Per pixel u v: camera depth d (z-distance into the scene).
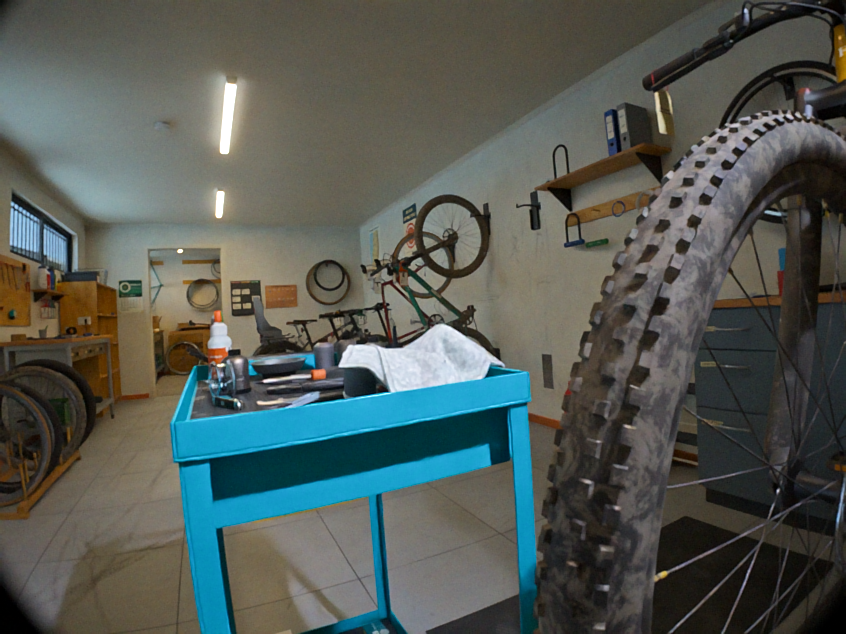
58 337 3.246
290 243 6.837
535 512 1.969
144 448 3.332
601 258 2.870
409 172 4.663
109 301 5.327
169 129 3.158
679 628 1.108
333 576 1.550
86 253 5.609
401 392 0.507
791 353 0.468
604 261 2.849
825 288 1.496
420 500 2.196
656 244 0.257
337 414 0.473
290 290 6.774
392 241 6.078
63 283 4.486
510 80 2.864
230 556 1.701
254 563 1.648
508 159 3.703
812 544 1.373
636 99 2.557
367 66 2.587
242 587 1.481
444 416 0.529
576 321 3.091
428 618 1.290
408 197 5.543
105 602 1.335
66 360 3.164
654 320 0.236
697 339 0.267
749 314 1.649
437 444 0.562
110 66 2.257
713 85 2.124
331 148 3.847
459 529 1.866
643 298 0.247
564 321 3.196
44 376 2.683
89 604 1.309
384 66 2.602
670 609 1.197
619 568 0.212
